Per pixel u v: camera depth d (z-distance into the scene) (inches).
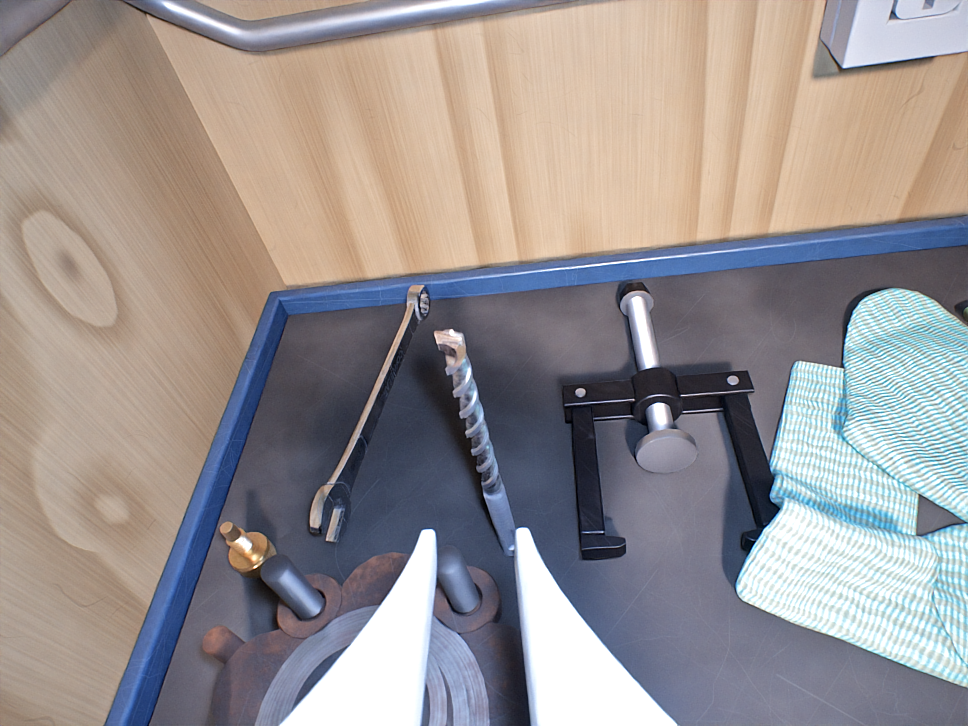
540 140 17.94
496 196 19.32
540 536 13.20
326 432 15.97
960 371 13.70
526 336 17.11
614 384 14.40
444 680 9.20
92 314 13.11
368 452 15.35
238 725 9.58
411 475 14.71
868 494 12.57
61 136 12.70
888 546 10.64
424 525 13.79
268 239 20.72
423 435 15.43
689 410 14.26
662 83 16.67
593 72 16.51
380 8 14.77
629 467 13.95
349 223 20.18
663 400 13.83
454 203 19.54
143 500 14.15
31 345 11.58
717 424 14.33
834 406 14.02
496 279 18.15
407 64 16.47
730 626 11.46
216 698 9.89
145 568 14.03
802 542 10.70
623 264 17.64
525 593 5.38
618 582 12.31
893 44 14.17
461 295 18.63
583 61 16.31
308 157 18.50
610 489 13.67
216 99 17.28
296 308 19.17
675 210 19.54
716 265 17.59
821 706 10.43
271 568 9.62
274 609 13.05
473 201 19.47
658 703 10.83
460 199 19.43
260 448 15.96
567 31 15.78
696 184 18.86
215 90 17.09
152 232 15.25
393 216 19.95
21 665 10.83
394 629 4.83
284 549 13.94
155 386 14.88
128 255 14.34
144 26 15.62
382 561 11.00
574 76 16.59
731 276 17.41
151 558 14.24
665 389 13.82
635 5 15.31
